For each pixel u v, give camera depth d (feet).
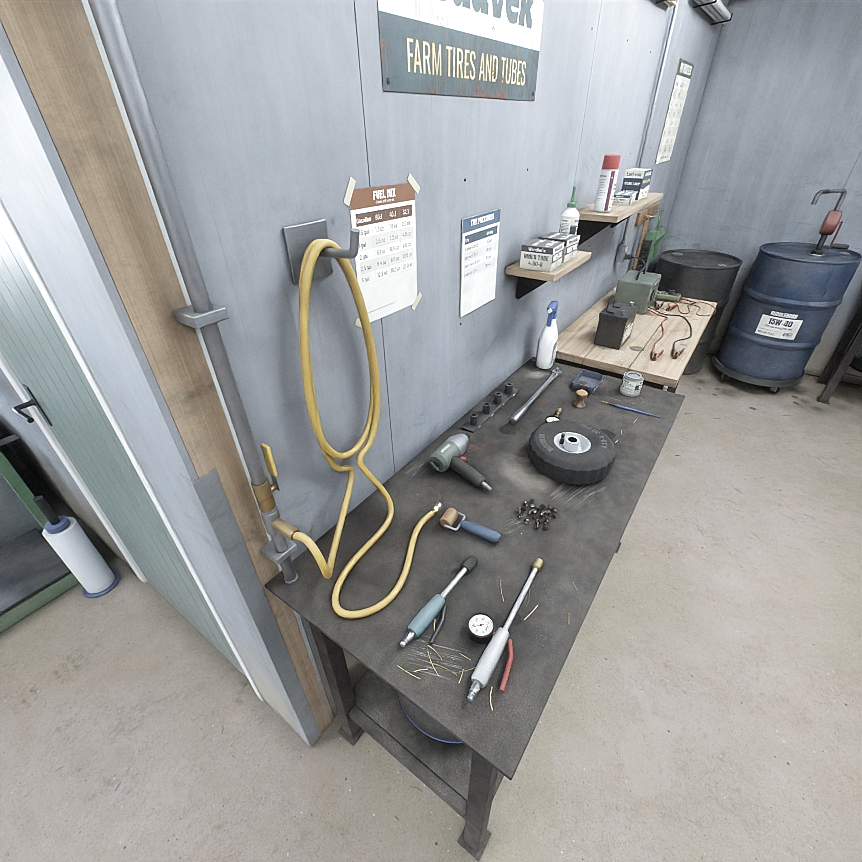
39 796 4.567
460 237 4.022
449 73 3.205
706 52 9.311
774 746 4.830
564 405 5.444
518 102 4.080
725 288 10.694
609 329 6.672
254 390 2.721
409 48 2.833
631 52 5.924
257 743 4.931
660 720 5.058
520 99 4.079
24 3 1.468
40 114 1.583
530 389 5.787
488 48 3.471
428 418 4.630
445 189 3.616
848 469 8.629
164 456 2.659
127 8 1.678
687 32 7.724
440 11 2.945
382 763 4.758
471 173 3.839
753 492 8.137
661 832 4.260
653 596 6.383
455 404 5.039
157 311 2.117
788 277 9.538
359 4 2.456
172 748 4.904
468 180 3.837
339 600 3.243
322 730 4.971
